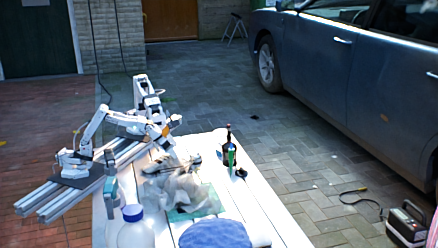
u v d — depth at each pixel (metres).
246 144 3.235
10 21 4.623
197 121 3.661
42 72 4.945
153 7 6.387
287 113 3.831
